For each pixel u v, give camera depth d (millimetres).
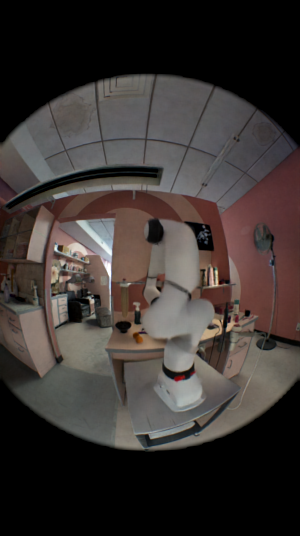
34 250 787
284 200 669
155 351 522
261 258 1414
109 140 804
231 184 1438
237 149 671
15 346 338
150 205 1226
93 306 3354
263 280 1343
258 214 1356
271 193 895
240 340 606
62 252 2359
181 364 237
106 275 4341
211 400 123
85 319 2659
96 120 430
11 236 670
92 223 3153
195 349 254
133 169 762
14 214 839
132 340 619
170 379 225
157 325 243
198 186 1712
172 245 310
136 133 747
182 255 290
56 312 1772
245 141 461
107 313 2566
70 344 1296
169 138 819
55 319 1679
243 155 720
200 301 321
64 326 1904
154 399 180
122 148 974
